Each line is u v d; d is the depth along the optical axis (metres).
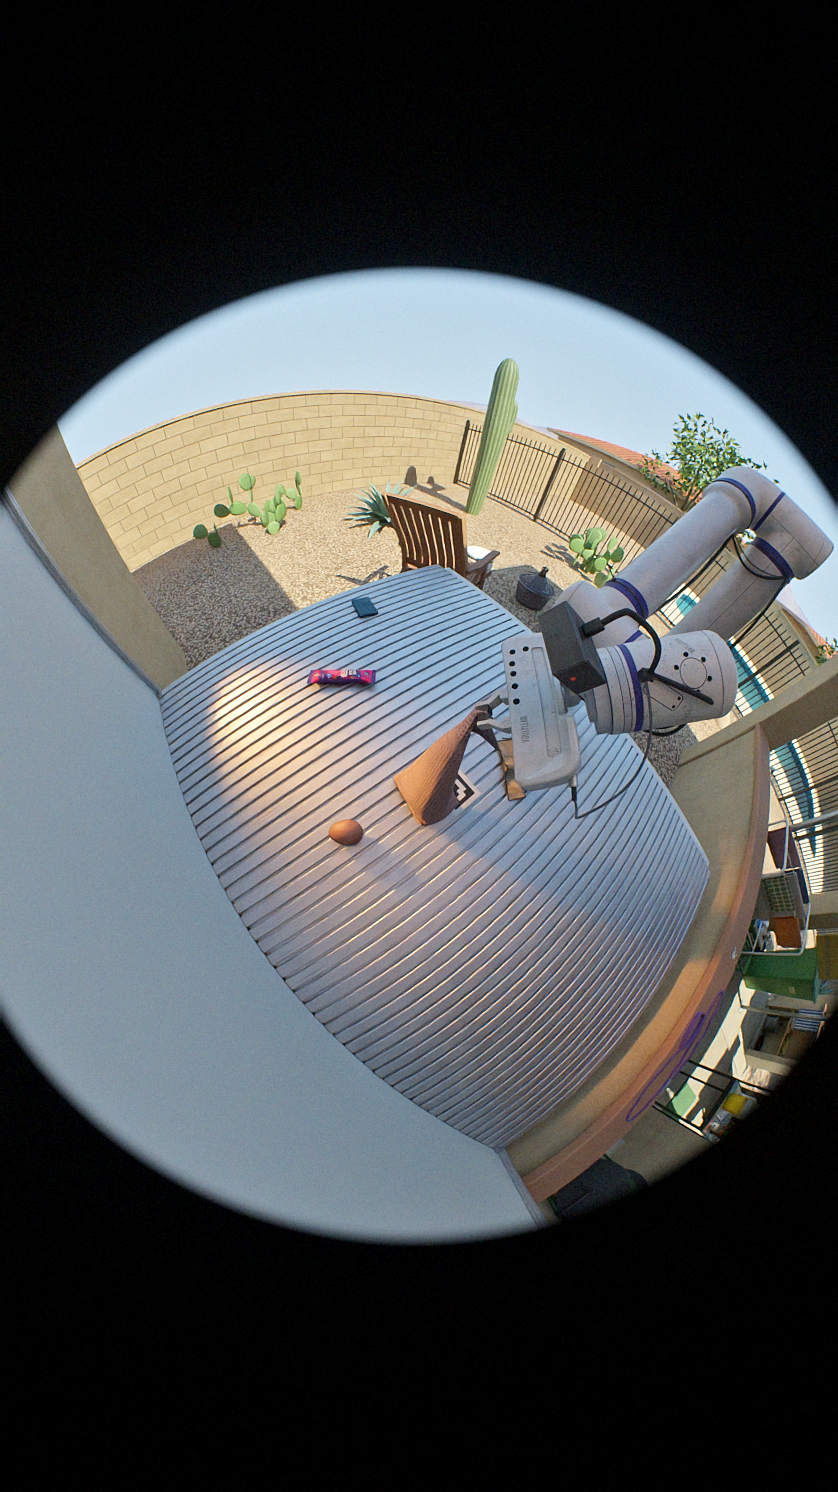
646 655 0.197
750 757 0.958
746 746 1.052
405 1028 0.439
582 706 0.858
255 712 0.698
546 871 0.626
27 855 0.095
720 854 0.780
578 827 0.688
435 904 0.571
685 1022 0.331
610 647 0.232
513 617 1.002
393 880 0.583
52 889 0.112
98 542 0.514
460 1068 0.399
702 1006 0.341
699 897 0.625
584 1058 0.398
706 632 0.164
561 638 0.187
